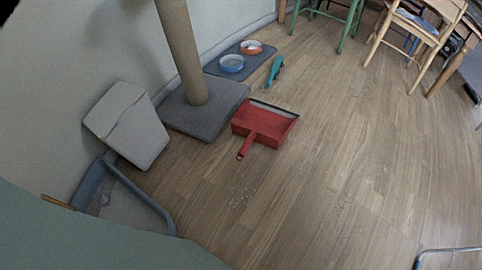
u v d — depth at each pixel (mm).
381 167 683
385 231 599
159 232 547
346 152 699
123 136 464
